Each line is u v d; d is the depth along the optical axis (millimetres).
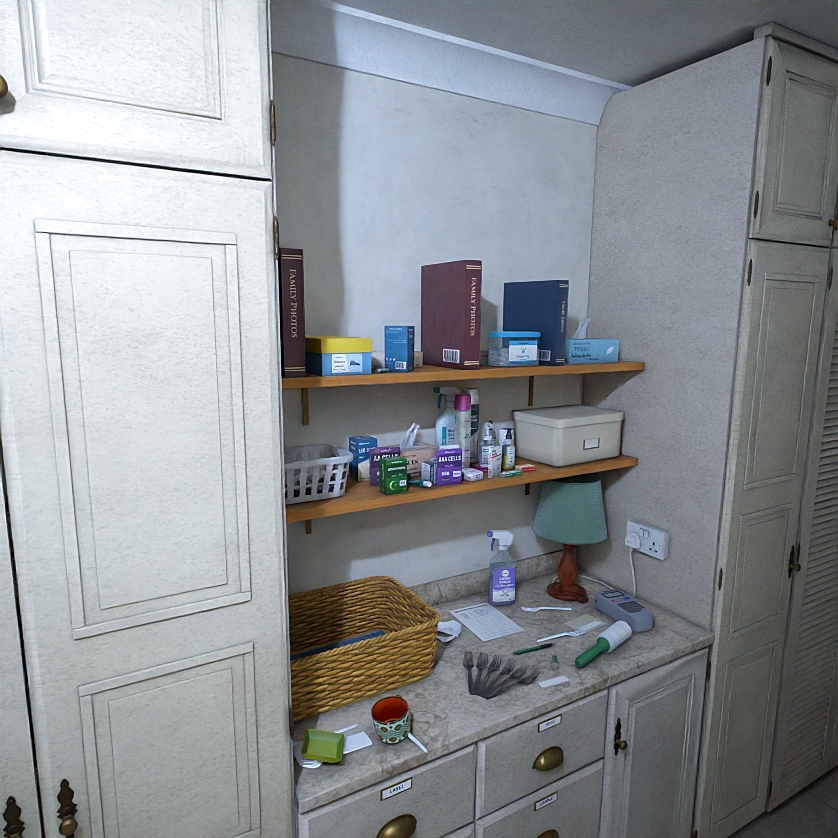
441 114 1809
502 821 1524
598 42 1723
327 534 1826
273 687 1151
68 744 983
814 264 1852
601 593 2028
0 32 808
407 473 1781
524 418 2012
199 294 979
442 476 1710
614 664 1702
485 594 2127
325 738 1355
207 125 950
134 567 991
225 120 965
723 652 1919
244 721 1131
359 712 1487
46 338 881
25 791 961
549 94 1957
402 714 1426
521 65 1833
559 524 2001
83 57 857
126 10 874
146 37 892
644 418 2037
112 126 887
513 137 1948
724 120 1720
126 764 1031
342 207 1698
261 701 1143
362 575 1908
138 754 1039
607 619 1957
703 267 1811
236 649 1098
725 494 1819
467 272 1627
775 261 1750
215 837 1137
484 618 1954
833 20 1587
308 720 1456
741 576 1906
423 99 1772
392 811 1341
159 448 983
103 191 893
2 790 944
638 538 2055
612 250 2095
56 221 866
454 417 1846
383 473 1619
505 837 1538
